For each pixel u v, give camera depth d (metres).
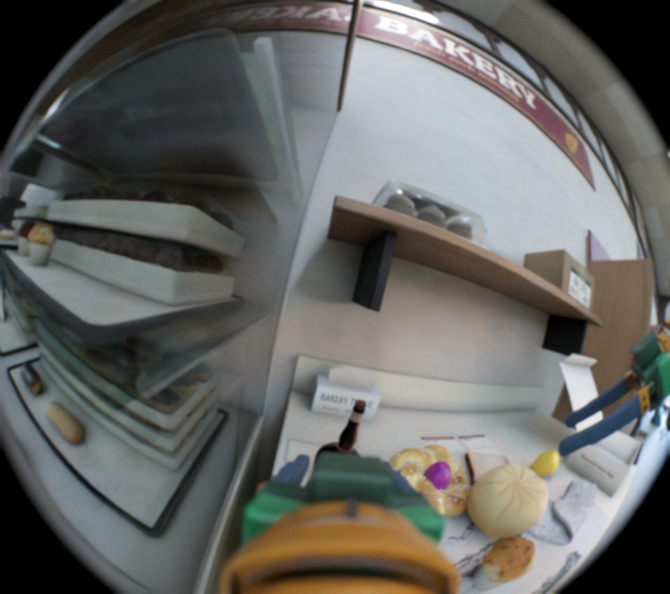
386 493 0.063
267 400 0.584
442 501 0.202
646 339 0.055
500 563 0.064
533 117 0.587
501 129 0.589
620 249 0.739
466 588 0.063
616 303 0.451
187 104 0.191
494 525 0.134
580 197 0.652
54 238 0.158
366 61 0.530
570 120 0.597
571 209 0.645
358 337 0.592
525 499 0.138
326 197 0.561
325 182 0.558
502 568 0.056
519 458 0.334
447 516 0.202
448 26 0.521
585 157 0.640
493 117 0.583
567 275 0.418
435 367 0.617
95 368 0.248
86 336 0.093
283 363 0.581
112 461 0.184
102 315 0.130
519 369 0.653
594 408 0.115
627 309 0.377
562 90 0.598
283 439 0.355
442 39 0.522
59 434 0.125
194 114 0.218
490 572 0.061
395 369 0.607
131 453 0.231
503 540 0.095
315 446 0.356
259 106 0.288
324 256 0.571
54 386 0.201
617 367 0.385
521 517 0.117
